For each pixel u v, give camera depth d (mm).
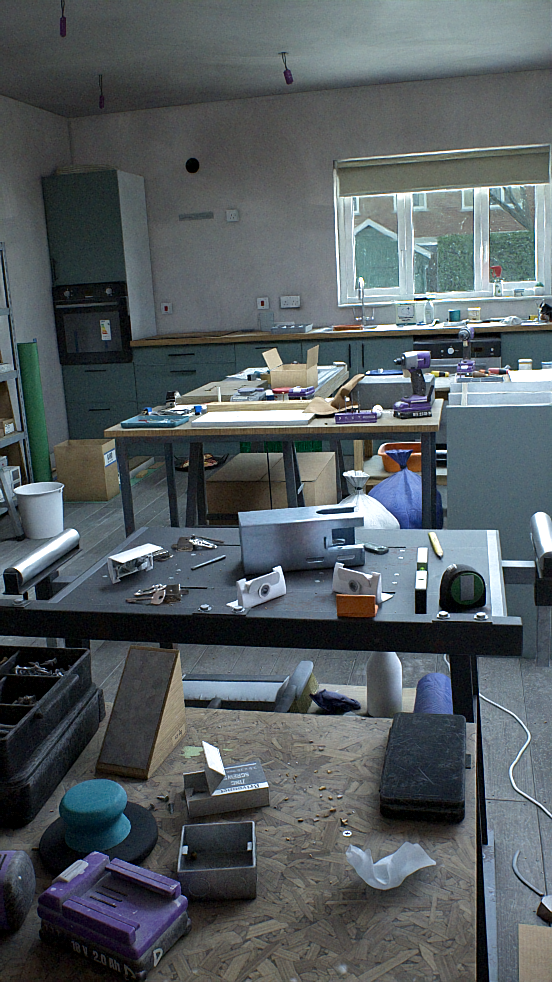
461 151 6329
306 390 3360
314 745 1056
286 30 4705
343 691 1888
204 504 4051
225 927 763
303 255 6663
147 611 1421
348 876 820
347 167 6488
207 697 1889
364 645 1342
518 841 2024
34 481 5501
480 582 1399
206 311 6939
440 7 4417
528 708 2635
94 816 844
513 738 2474
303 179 6520
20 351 5298
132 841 864
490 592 1473
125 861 839
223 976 707
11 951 745
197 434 3035
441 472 4647
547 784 2241
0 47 4662
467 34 4969
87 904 729
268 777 994
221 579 1618
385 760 981
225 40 4836
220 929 760
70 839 864
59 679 1019
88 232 6391
